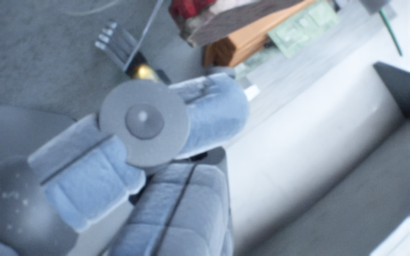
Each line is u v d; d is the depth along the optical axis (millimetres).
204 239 55
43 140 148
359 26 587
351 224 416
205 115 61
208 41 175
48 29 115
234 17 140
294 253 459
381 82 617
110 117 54
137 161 54
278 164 596
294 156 598
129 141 54
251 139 597
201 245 52
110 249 52
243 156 594
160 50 233
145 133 55
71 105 206
